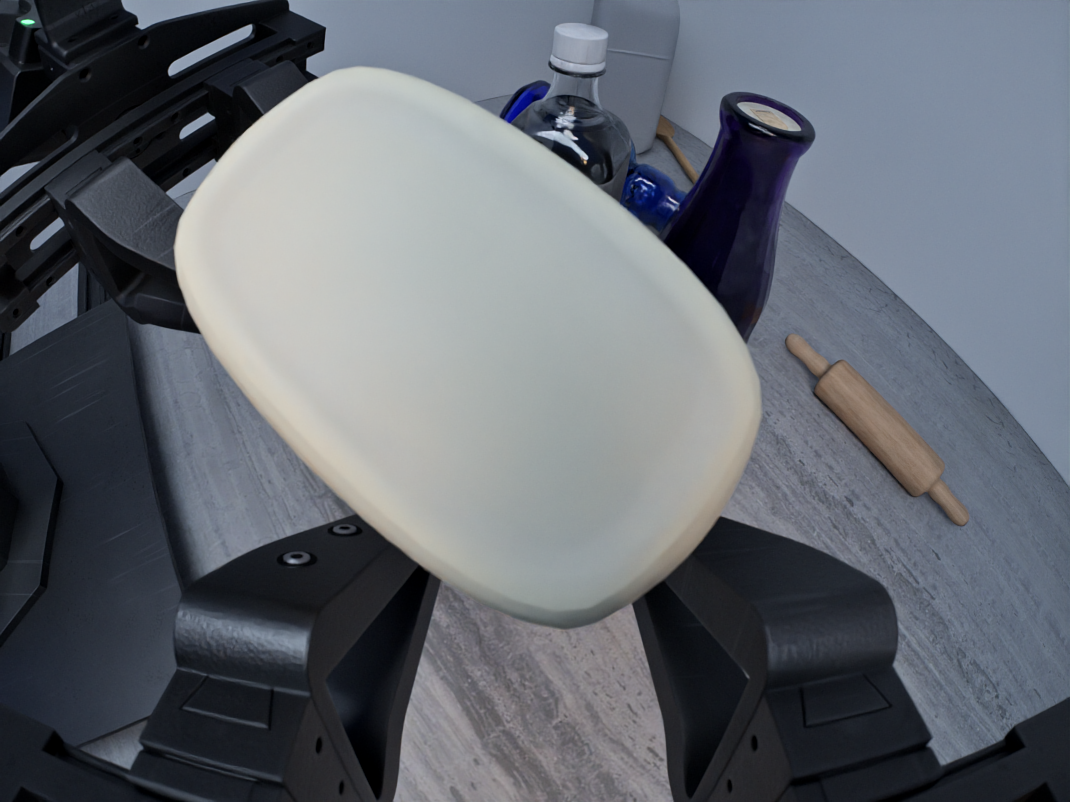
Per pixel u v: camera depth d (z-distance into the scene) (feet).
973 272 1.492
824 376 1.412
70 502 0.999
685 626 0.313
